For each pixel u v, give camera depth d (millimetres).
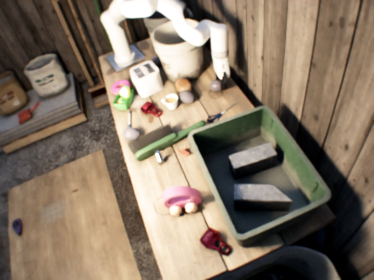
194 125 1236
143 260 1726
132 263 1718
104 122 2559
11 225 1993
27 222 1995
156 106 1409
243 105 1330
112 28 1505
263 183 1056
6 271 1759
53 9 2306
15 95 2369
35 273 1731
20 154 2472
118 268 1706
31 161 2396
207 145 1134
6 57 2414
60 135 2543
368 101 685
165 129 1243
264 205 954
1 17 2154
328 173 1009
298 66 951
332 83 807
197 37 1168
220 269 888
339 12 661
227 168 1121
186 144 1233
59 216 1998
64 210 2024
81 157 2339
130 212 1955
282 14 914
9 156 2476
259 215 980
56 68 2368
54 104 2449
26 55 2490
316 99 922
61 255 1800
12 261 1801
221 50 1220
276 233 935
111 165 2242
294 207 977
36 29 2364
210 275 880
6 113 2426
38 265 1767
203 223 998
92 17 2504
